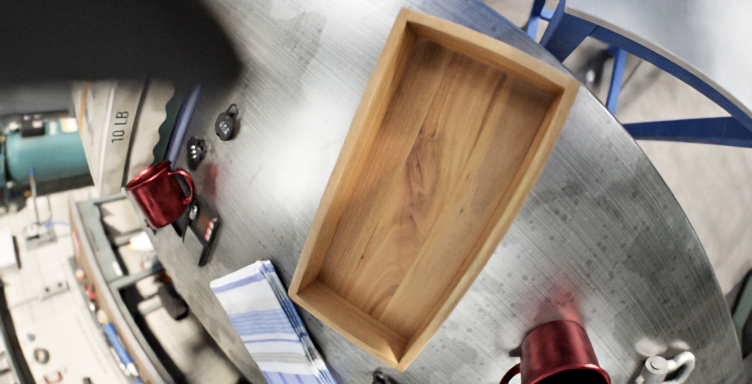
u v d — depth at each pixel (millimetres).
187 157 412
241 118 348
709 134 242
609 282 210
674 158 732
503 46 177
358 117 229
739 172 557
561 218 225
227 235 396
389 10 254
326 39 285
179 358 1531
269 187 345
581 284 223
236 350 456
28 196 1222
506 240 247
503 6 922
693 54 138
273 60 315
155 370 932
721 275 630
